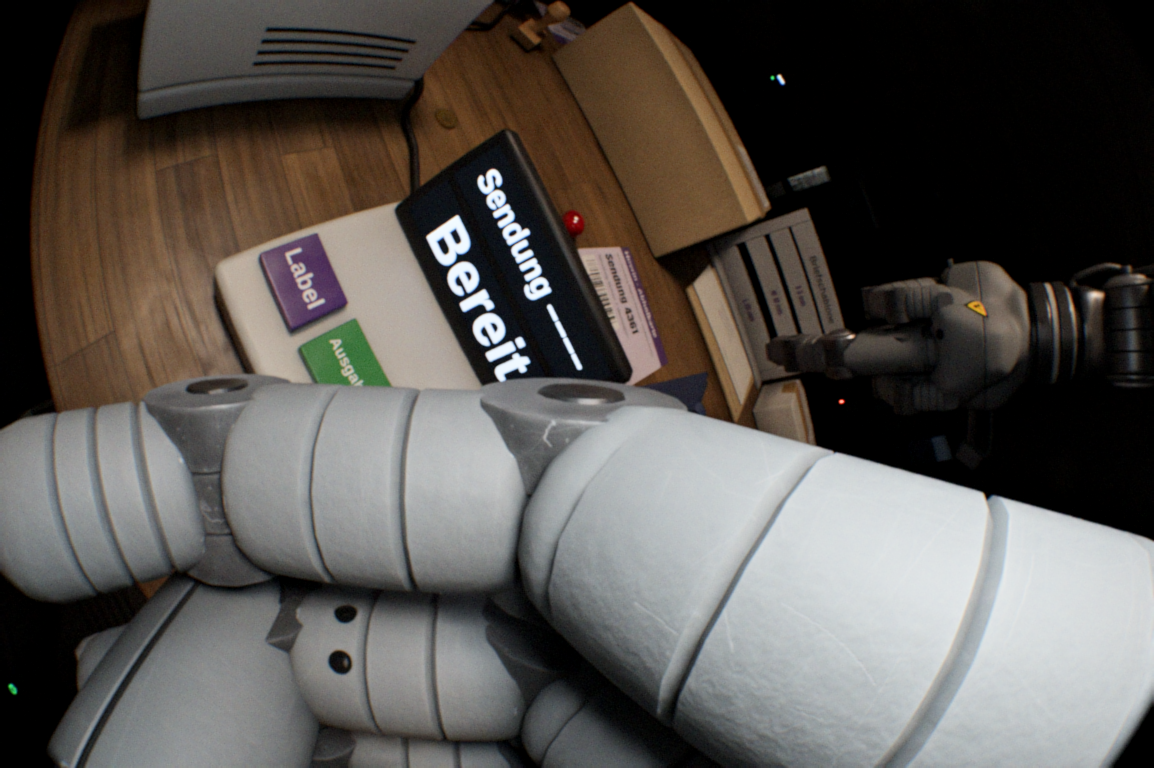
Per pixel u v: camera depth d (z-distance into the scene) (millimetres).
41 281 59
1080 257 1294
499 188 189
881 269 6781
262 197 171
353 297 185
